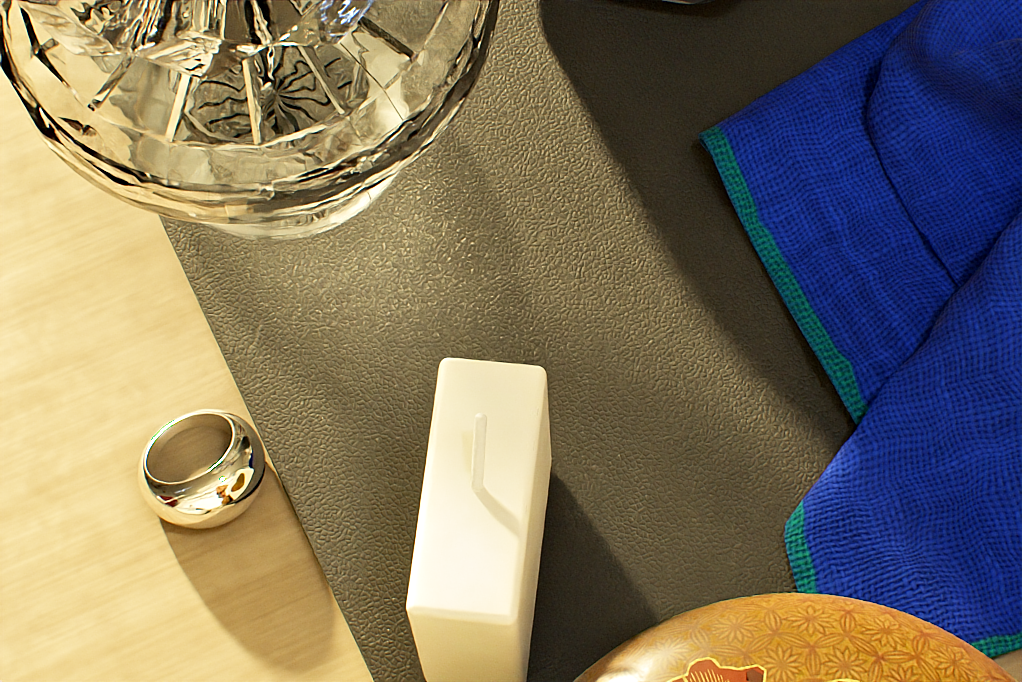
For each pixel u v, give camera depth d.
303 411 0.445
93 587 0.437
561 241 0.457
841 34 0.473
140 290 0.460
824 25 0.474
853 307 0.444
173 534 0.440
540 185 0.462
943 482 0.428
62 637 0.433
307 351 0.450
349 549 0.434
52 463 0.446
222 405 0.450
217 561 0.438
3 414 0.451
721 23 0.475
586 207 0.460
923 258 0.448
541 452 0.405
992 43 0.435
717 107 0.467
